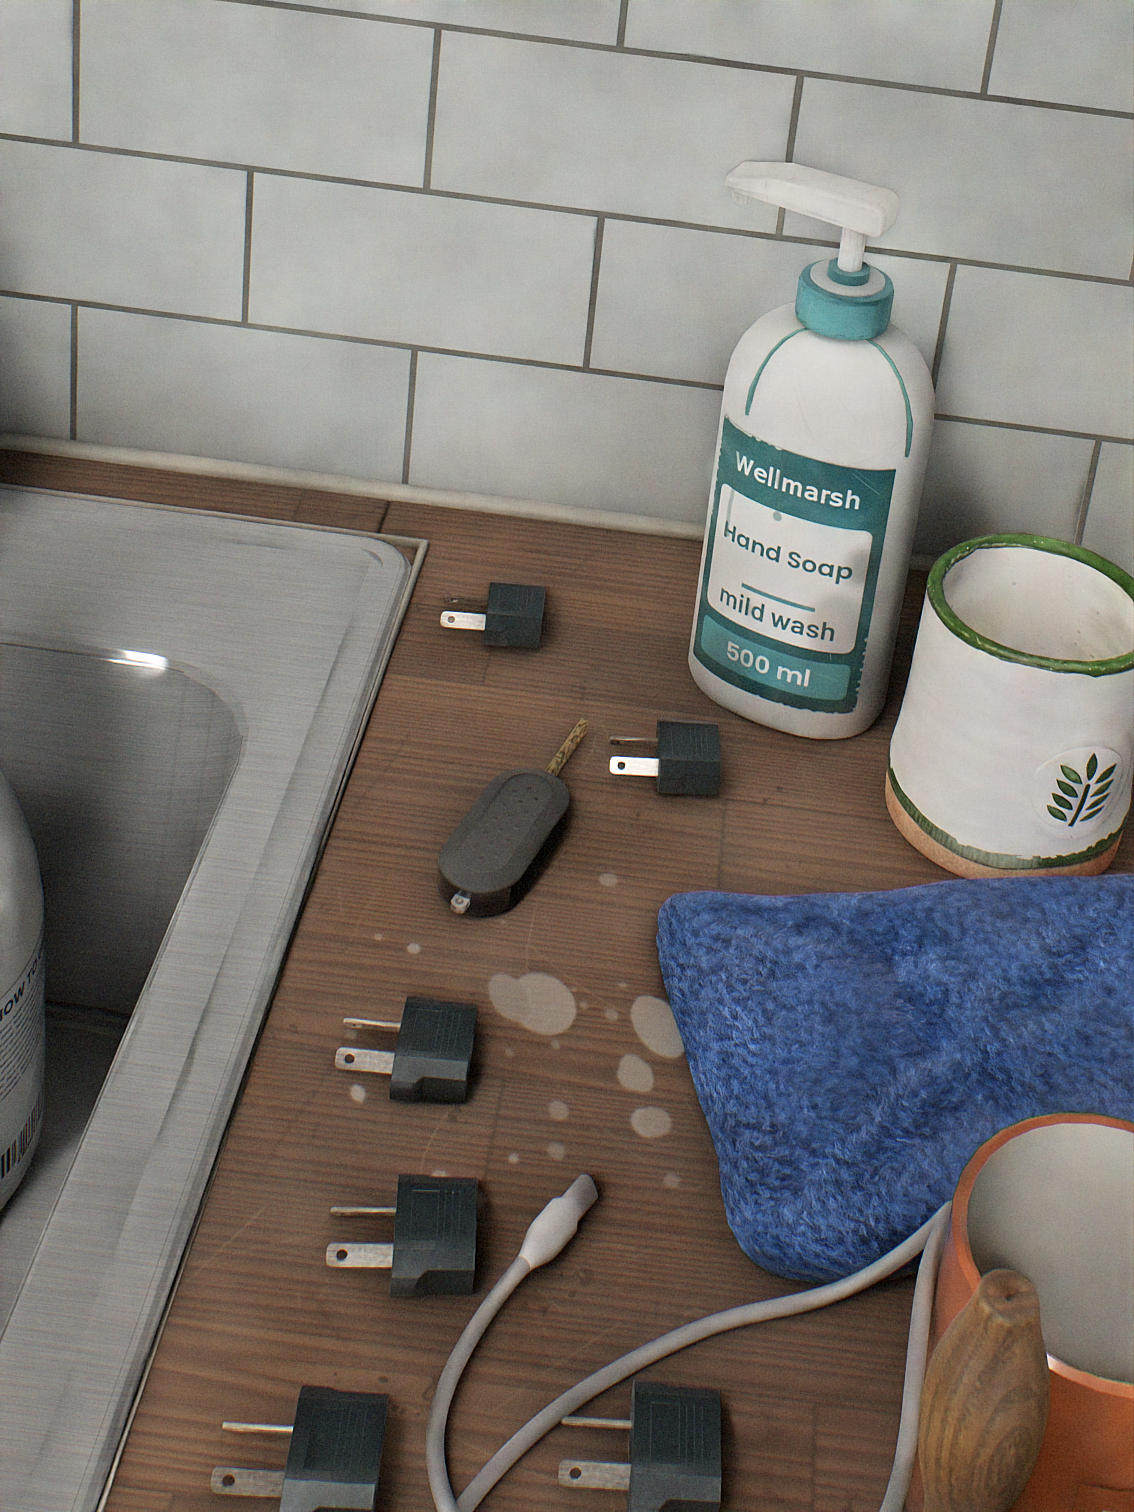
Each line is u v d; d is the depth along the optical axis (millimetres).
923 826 771
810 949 705
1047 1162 560
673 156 888
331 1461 529
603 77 878
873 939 719
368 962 699
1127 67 863
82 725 835
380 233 909
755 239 900
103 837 850
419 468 949
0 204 914
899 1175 628
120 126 898
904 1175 628
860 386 775
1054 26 859
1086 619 802
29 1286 576
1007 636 816
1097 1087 668
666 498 947
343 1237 604
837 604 802
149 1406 552
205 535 903
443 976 697
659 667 861
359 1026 667
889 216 772
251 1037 663
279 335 929
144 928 859
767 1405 572
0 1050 755
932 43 864
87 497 919
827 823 787
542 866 749
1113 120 872
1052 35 860
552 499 950
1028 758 747
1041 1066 671
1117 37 859
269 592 872
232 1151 626
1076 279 898
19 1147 785
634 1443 543
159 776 839
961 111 874
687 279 908
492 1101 653
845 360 777
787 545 799
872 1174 627
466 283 915
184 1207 603
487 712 822
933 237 895
